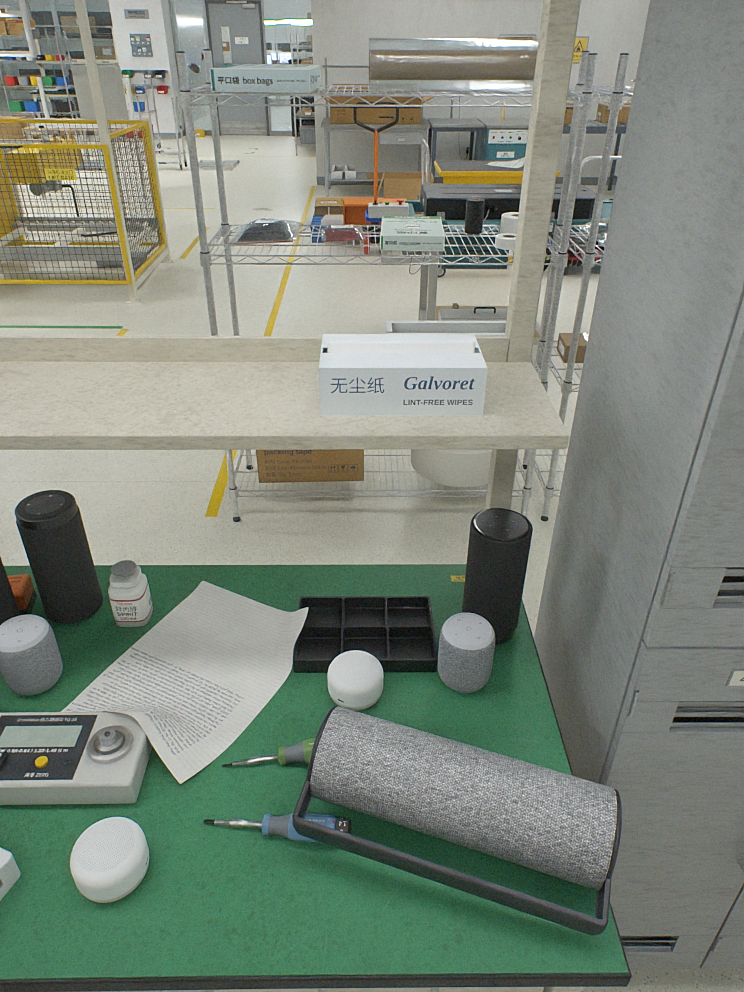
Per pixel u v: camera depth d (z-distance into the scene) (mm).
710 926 1338
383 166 9251
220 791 997
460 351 992
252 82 2062
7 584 1169
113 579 1228
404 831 948
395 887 886
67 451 3333
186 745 1042
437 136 9068
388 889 883
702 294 782
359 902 870
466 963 814
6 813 968
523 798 855
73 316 4933
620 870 1232
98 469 3196
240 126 13785
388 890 882
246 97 13522
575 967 811
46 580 1219
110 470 3190
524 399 1029
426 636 1246
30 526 1160
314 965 812
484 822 853
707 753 1062
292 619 1265
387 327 2775
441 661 1128
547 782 872
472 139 8767
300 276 5788
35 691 1124
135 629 1267
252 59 13191
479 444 942
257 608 1309
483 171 5318
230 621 1284
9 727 1025
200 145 12622
